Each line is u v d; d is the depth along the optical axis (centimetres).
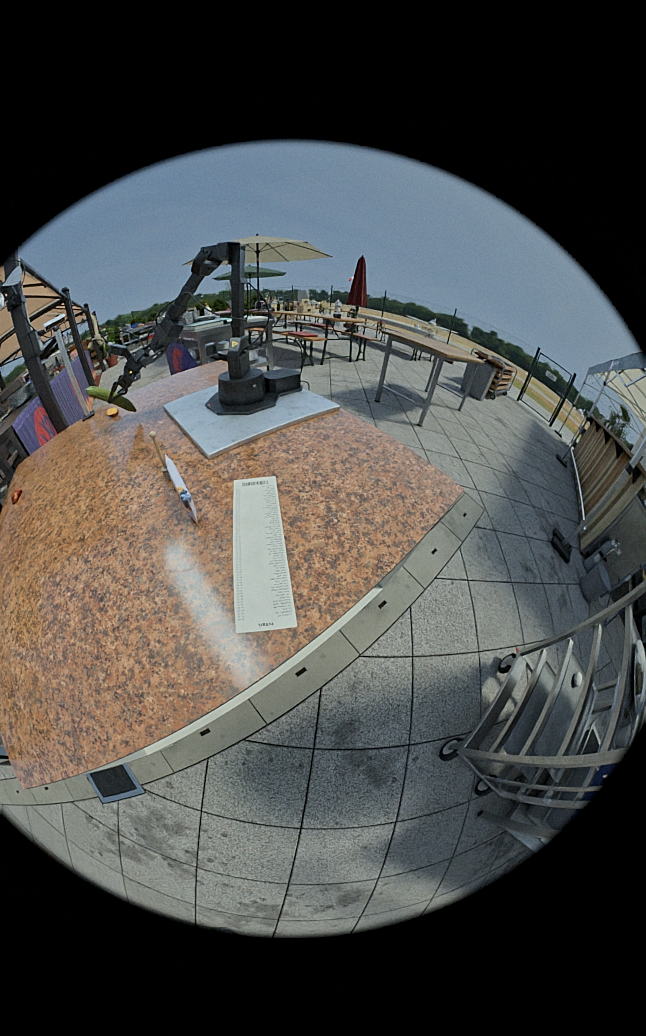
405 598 104.6
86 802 34.8
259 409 56.2
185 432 53.4
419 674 84.0
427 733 68.3
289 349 362.1
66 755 14.2
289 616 29.6
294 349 362.6
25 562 31.8
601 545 91.2
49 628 25.3
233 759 65.2
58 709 18.3
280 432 53.1
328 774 62.0
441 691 78.4
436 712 73.2
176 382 79.5
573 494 170.9
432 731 68.5
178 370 171.4
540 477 177.4
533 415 346.5
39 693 18.6
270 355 152.7
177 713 21.9
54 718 17.2
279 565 33.7
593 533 100.3
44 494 43.8
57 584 30.0
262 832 44.8
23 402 76.0
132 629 27.4
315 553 35.0
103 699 21.2
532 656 79.2
